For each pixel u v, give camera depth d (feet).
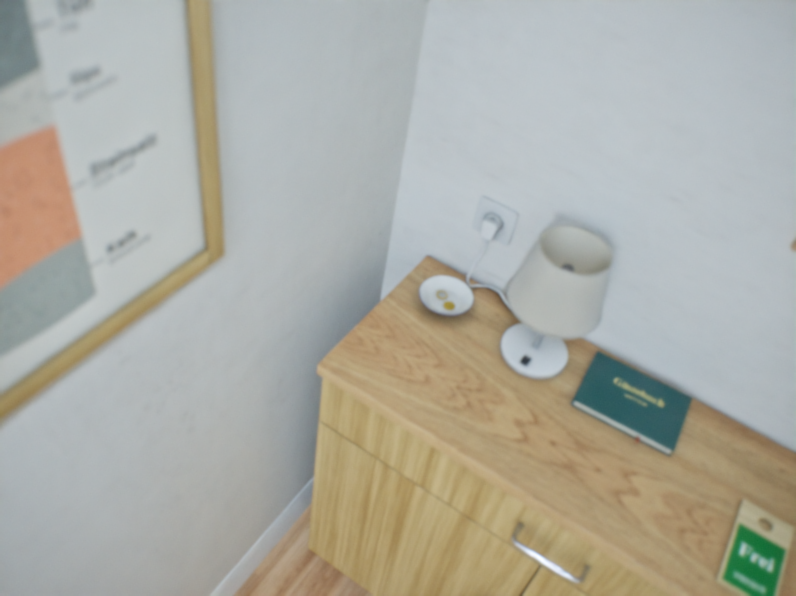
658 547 3.604
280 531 6.144
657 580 3.522
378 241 4.932
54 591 3.460
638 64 3.434
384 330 4.394
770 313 3.782
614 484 3.835
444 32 3.924
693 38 3.227
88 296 2.608
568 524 3.669
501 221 4.408
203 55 2.474
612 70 3.522
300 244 3.953
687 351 4.221
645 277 4.095
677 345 4.237
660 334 4.261
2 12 1.805
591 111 3.707
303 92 3.253
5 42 1.852
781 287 3.665
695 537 3.672
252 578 5.991
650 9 3.260
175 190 2.747
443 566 4.803
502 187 4.301
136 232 2.669
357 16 3.332
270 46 2.886
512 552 4.217
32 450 2.811
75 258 2.458
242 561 5.688
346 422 4.433
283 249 3.812
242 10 2.640
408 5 3.696
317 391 5.328
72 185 2.289
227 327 3.696
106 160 2.364
